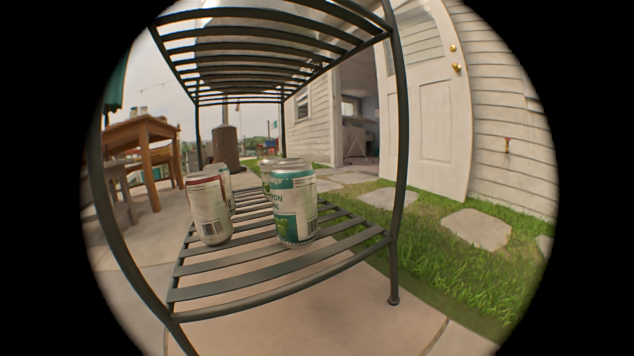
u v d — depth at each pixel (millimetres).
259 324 254
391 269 269
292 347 209
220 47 176
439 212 734
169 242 505
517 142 495
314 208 217
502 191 665
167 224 662
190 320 98
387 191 1163
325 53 2014
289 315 285
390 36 156
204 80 286
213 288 140
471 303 204
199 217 196
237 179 1869
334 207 382
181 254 188
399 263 404
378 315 270
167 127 1046
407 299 296
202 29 113
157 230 585
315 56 268
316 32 192
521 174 509
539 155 340
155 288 263
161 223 666
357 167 2460
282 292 153
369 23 150
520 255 263
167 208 905
